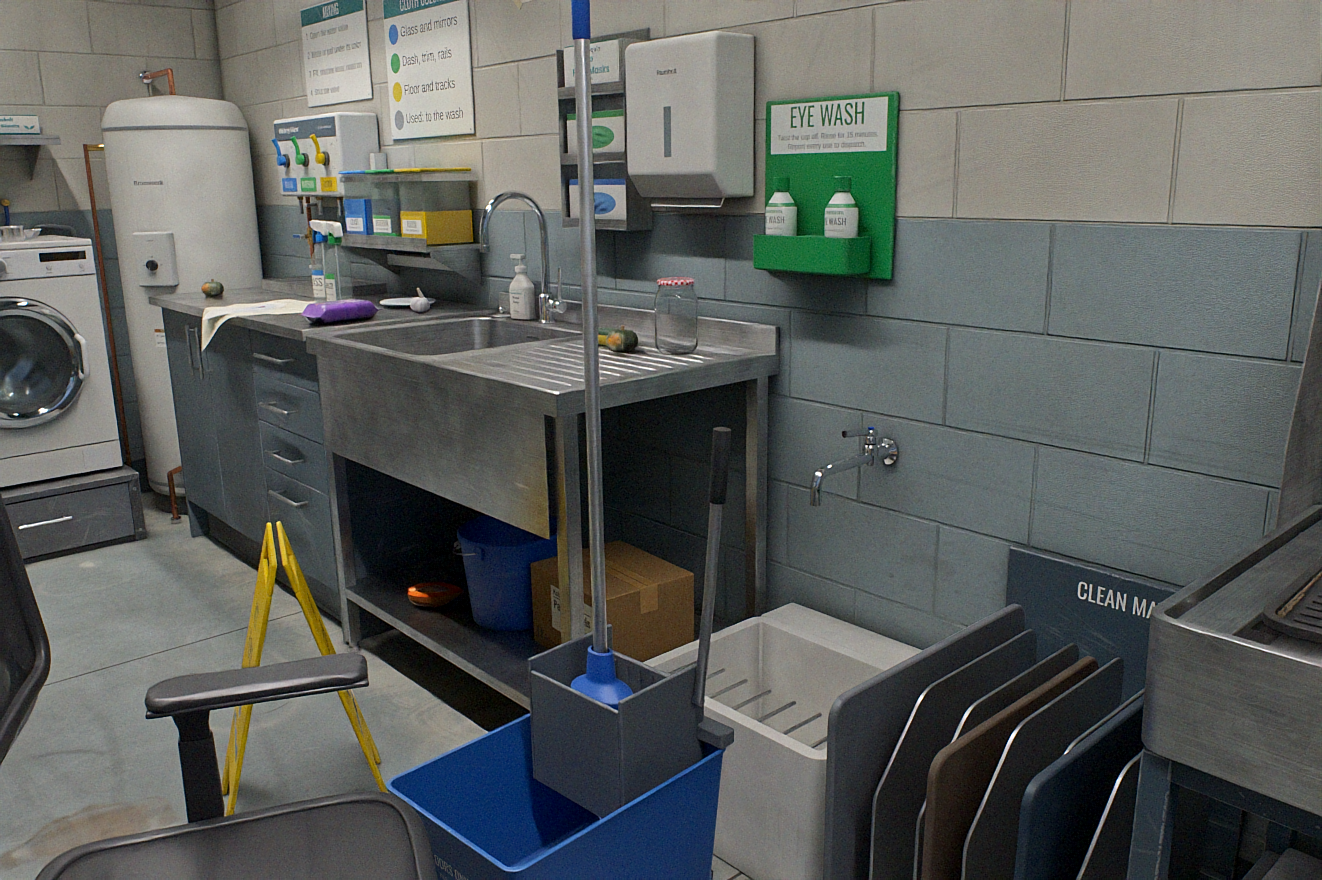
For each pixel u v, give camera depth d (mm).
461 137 3156
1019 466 1959
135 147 3845
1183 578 1764
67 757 2427
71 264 3665
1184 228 1664
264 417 3174
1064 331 1846
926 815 1514
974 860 1512
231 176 4019
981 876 1537
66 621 3192
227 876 1275
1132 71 1681
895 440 2161
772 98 2243
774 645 2332
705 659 1730
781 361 2357
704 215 2455
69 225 4154
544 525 2072
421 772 1713
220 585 3466
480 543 2535
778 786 1868
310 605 2145
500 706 2645
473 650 2502
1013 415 1950
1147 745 1213
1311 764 1075
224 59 4385
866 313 2159
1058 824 1415
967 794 1564
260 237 4422
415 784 1707
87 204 4184
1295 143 1526
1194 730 1163
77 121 4108
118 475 3832
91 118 4139
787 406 2367
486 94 3021
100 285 4269
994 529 2023
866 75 2057
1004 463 1982
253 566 3635
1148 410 1759
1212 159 1615
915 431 2120
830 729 1586
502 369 2226
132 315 4054
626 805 1597
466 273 3168
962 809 1562
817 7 2114
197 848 1324
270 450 3185
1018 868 1374
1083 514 1880
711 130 2213
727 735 1746
